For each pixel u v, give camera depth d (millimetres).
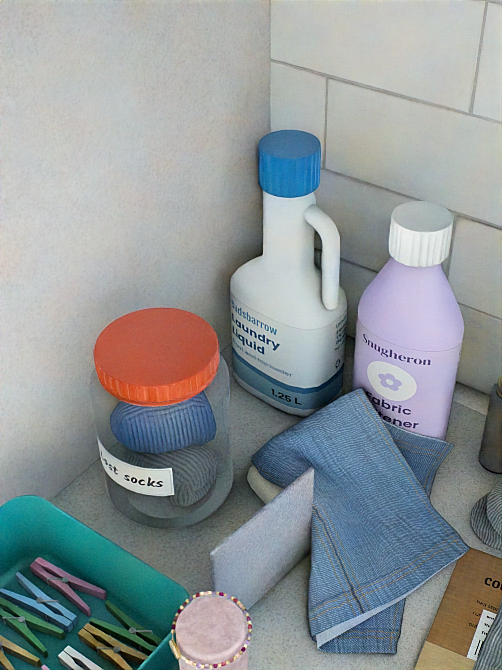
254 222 1029
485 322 946
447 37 806
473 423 965
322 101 923
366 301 836
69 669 748
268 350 941
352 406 873
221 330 1057
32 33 672
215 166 926
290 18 894
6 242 727
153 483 819
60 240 778
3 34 651
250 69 914
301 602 801
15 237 734
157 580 742
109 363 781
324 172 970
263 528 748
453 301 807
